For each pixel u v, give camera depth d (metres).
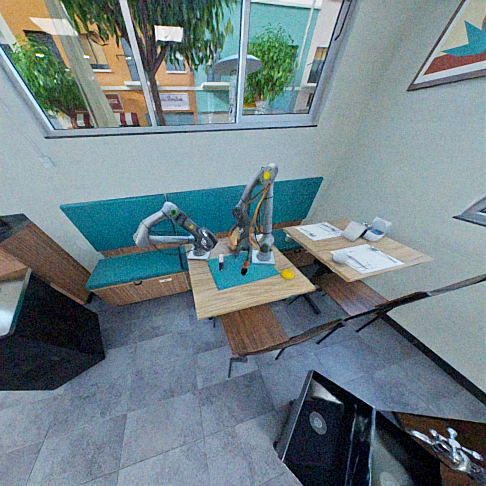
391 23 0.869
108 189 1.128
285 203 1.568
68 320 1.033
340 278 1.164
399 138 1.033
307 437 0.450
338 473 0.401
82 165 0.991
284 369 1.103
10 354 0.698
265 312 0.967
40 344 0.760
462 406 0.925
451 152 0.854
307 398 0.516
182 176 1.187
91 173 1.033
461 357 0.978
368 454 0.383
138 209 1.245
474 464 0.242
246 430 0.883
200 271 0.844
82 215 1.173
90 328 1.221
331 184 1.554
